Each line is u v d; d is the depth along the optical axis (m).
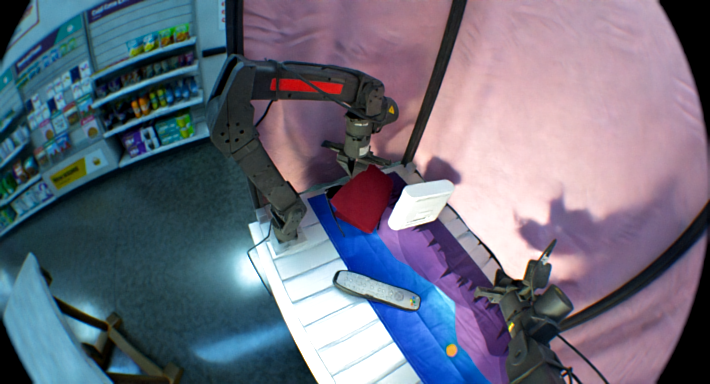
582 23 0.170
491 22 0.375
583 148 0.290
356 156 0.491
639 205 0.161
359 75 0.329
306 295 0.470
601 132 0.236
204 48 1.635
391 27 0.429
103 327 0.576
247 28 0.295
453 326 0.439
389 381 0.344
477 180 0.610
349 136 0.457
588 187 0.292
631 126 0.156
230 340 0.930
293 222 0.479
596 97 0.221
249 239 1.413
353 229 0.618
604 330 0.177
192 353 0.806
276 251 0.519
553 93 0.316
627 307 0.142
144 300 0.911
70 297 0.606
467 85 0.529
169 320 0.892
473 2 0.388
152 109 1.549
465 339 0.413
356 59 0.458
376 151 0.738
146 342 0.733
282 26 0.330
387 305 0.474
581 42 0.197
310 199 0.673
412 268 0.551
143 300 0.908
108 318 0.666
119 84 1.125
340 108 0.543
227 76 0.264
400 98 0.618
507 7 0.316
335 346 0.395
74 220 1.032
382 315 0.455
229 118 0.237
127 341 0.645
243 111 0.243
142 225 1.273
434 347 0.402
